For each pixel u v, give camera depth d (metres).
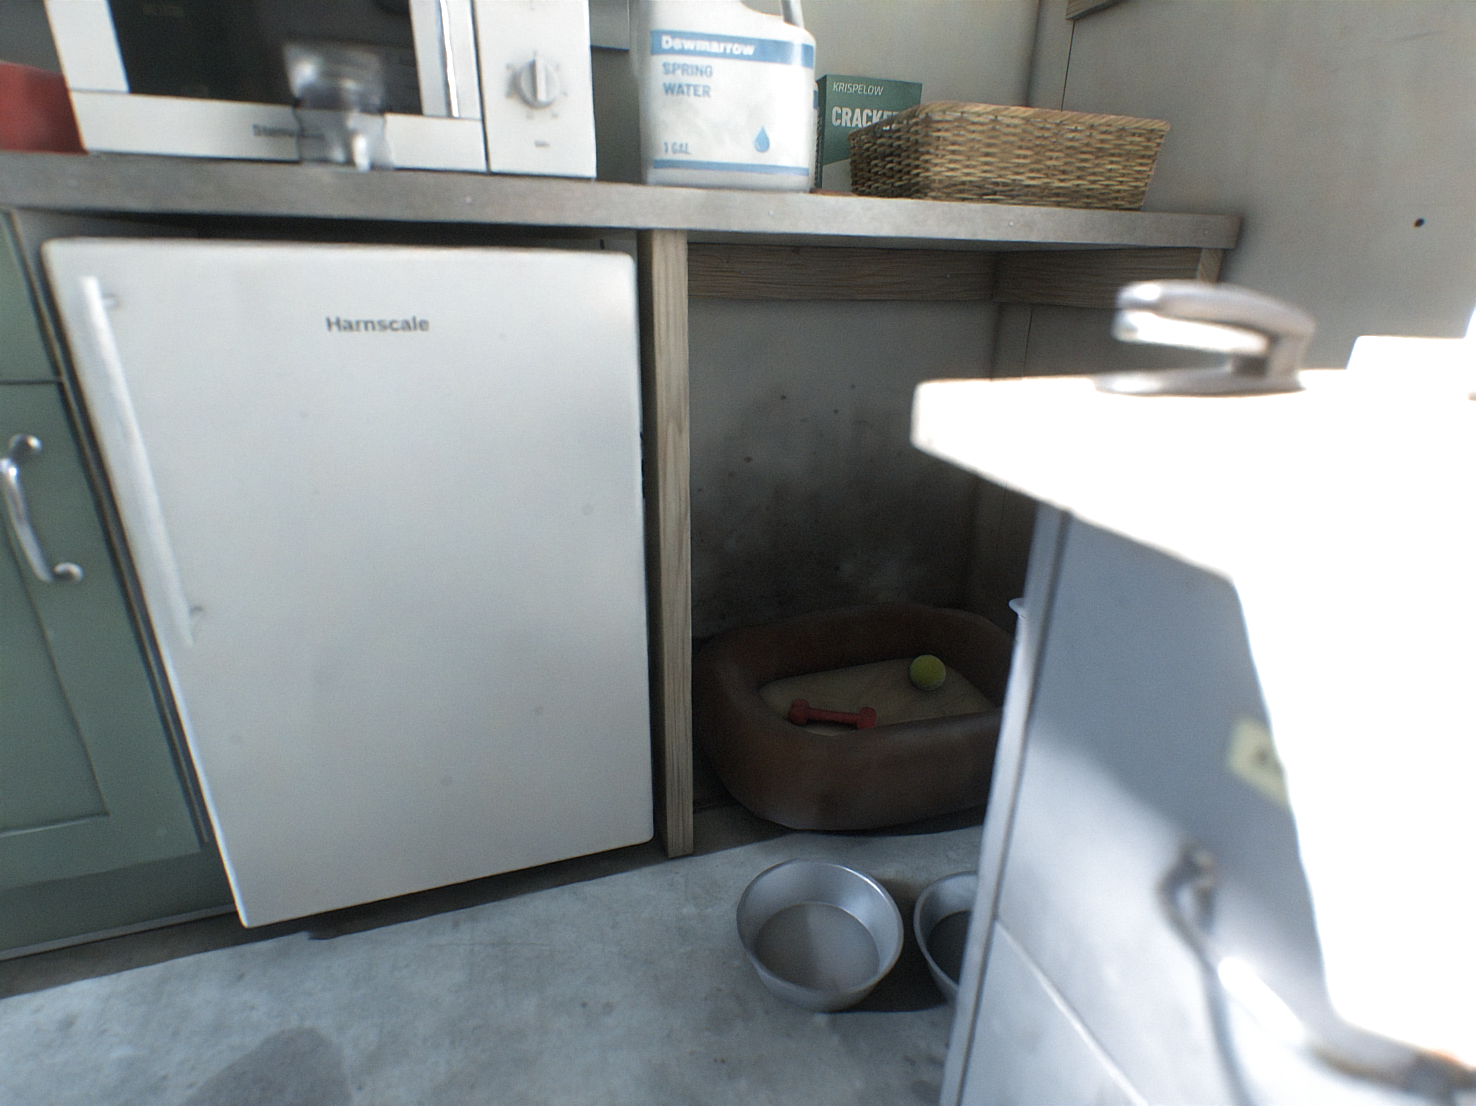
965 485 1.594
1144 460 0.287
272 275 0.671
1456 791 0.187
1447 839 0.189
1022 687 0.492
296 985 0.866
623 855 1.064
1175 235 0.948
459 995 0.857
